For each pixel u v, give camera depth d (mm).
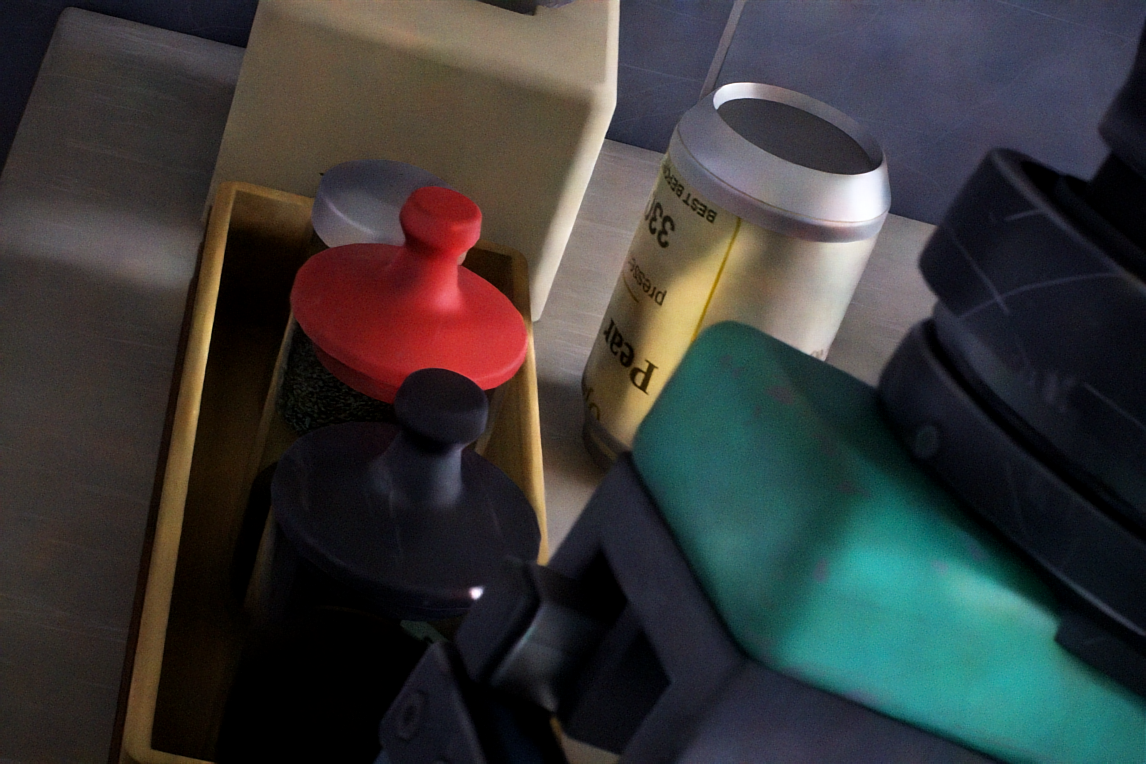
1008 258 177
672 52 863
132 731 447
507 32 706
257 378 653
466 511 457
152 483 605
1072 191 185
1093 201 186
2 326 644
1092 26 864
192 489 600
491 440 626
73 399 625
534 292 727
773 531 172
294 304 517
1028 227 176
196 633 551
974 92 878
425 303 517
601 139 702
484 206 710
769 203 613
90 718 521
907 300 838
